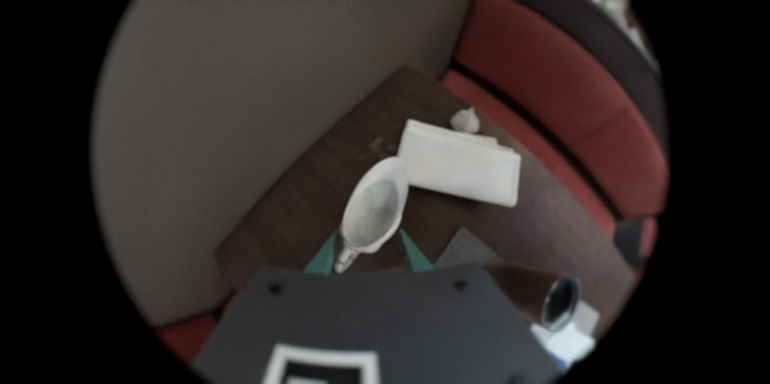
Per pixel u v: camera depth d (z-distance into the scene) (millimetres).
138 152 85
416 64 533
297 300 61
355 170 343
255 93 190
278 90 218
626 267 180
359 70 336
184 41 85
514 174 260
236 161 222
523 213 300
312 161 350
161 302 140
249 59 155
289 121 274
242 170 243
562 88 454
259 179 291
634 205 328
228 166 213
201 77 120
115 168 61
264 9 129
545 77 487
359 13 231
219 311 388
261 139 244
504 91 695
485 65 662
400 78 437
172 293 172
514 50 516
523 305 134
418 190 327
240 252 270
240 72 155
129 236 82
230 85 154
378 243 162
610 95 302
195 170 164
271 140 264
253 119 210
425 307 60
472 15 535
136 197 91
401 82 431
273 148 279
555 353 121
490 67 651
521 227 289
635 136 262
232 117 180
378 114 393
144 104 77
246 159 239
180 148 133
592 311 158
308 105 288
